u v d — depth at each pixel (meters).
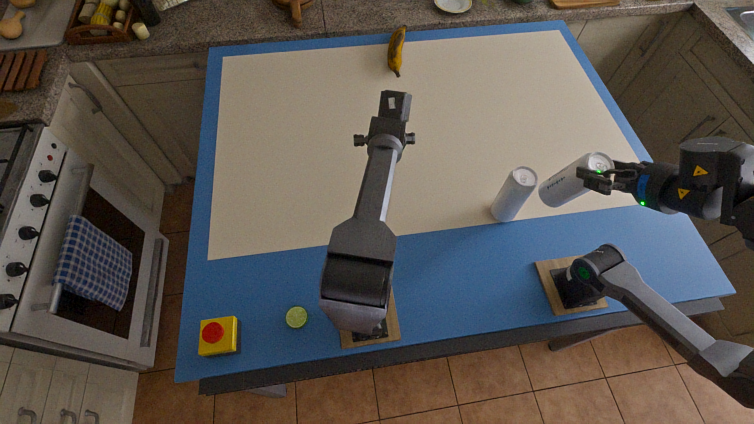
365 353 0.800
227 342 0.750
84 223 1.146
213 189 0.990
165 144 1.751
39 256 1.047
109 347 1.290
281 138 1.080
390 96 0.638
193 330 0.812
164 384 1.578
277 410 1.540
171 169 1.865
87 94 1.412
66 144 1.264
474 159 1.059
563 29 1.364
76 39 1.260
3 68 1.192
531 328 0.834
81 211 1.152
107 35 1.269
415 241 0.930
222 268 0.883
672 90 1.685
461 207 0.980
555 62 1.272
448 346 0.811
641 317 0.686
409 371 1.626
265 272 0.881
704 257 0.926
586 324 0.841
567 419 1.549
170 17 1.366
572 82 1.225
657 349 1.695
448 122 1.126
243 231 0.931
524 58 1.278
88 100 1.410
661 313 0.660
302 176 1.017
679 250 0.934
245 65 1.229
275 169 1.026
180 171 1.934
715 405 1.587
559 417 1.552
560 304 0.849
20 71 1.211
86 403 1.202
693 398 1.599
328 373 0.779
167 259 1.854
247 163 1.034
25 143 1.093
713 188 0.498
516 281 0.884
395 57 1.198
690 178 0.508
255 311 0.835
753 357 0.522
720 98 1.476
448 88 1.198
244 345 0.799
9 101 1.146
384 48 1.287
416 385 1.599
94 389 1.246
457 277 0.886
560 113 1.155
